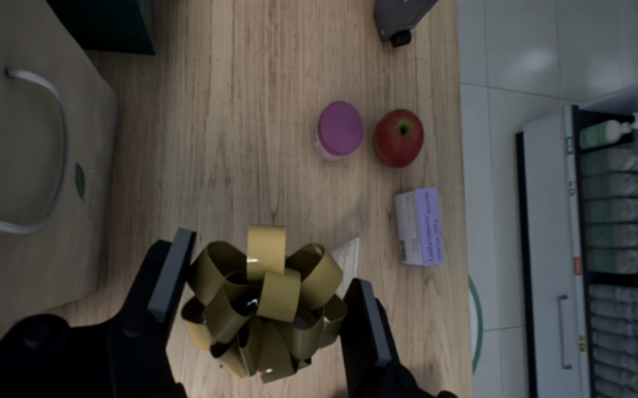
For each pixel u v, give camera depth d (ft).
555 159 4.923
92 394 0.287
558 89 6.178
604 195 4.393
